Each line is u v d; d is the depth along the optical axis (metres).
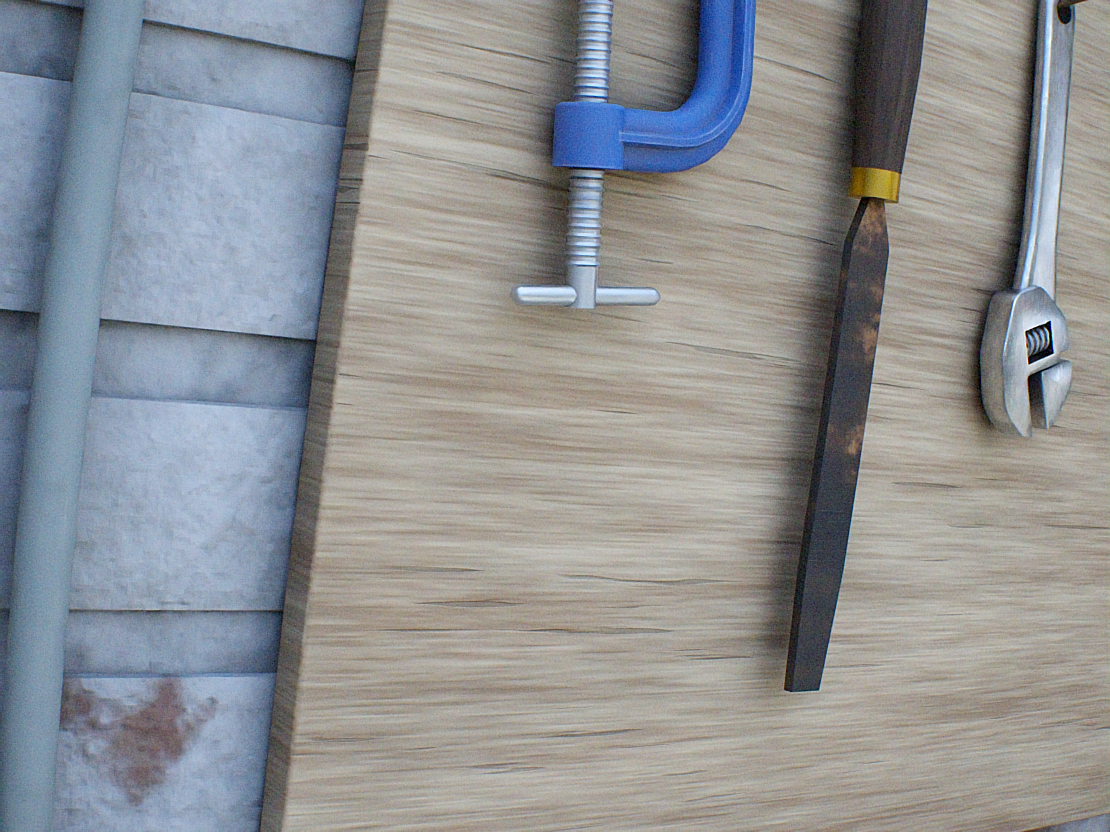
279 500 0.529
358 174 0.510
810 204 0.624
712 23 0.562
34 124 0.462
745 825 0.652
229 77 0.502
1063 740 0.782
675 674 0.616
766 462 0.628
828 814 0.682
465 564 0.552
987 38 0.674
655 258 0.582
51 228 0.455
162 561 0.507
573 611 0.582
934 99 0.659
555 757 0.587
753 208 0.606
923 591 0.697
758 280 0.613
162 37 0.486
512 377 0.552
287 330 0.522
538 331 0.556
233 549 0.521
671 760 0.622
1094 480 0.764
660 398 0.592
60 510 0.459
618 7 0.556
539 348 0.557
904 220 0.657
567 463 0.571
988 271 0.694
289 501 0.531
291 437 0.528
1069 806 0.796
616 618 0.595
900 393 0.669
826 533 0.628
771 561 0.638
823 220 0.629
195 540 0.513
